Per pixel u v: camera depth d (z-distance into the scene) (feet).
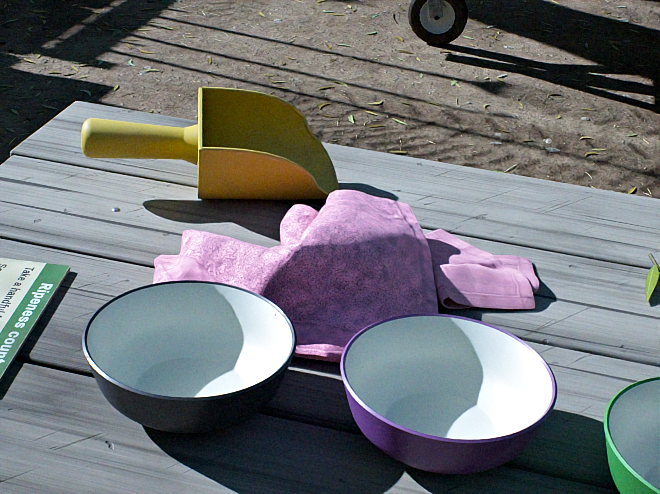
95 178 2.939
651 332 2.465
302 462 1.978
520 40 12.375
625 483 1.830
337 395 2.164
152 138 2.791
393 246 2.446
